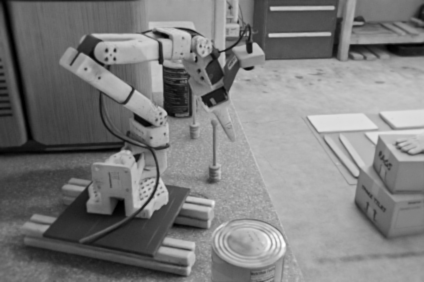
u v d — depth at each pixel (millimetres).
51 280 556
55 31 730
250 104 3376
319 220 2148
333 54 4532
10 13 718
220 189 736
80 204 633
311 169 2560
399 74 4020
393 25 4591
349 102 3437
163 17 2075
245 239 473
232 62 639
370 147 2795
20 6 708
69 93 778
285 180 2453
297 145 2812
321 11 4193
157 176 566
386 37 4304
